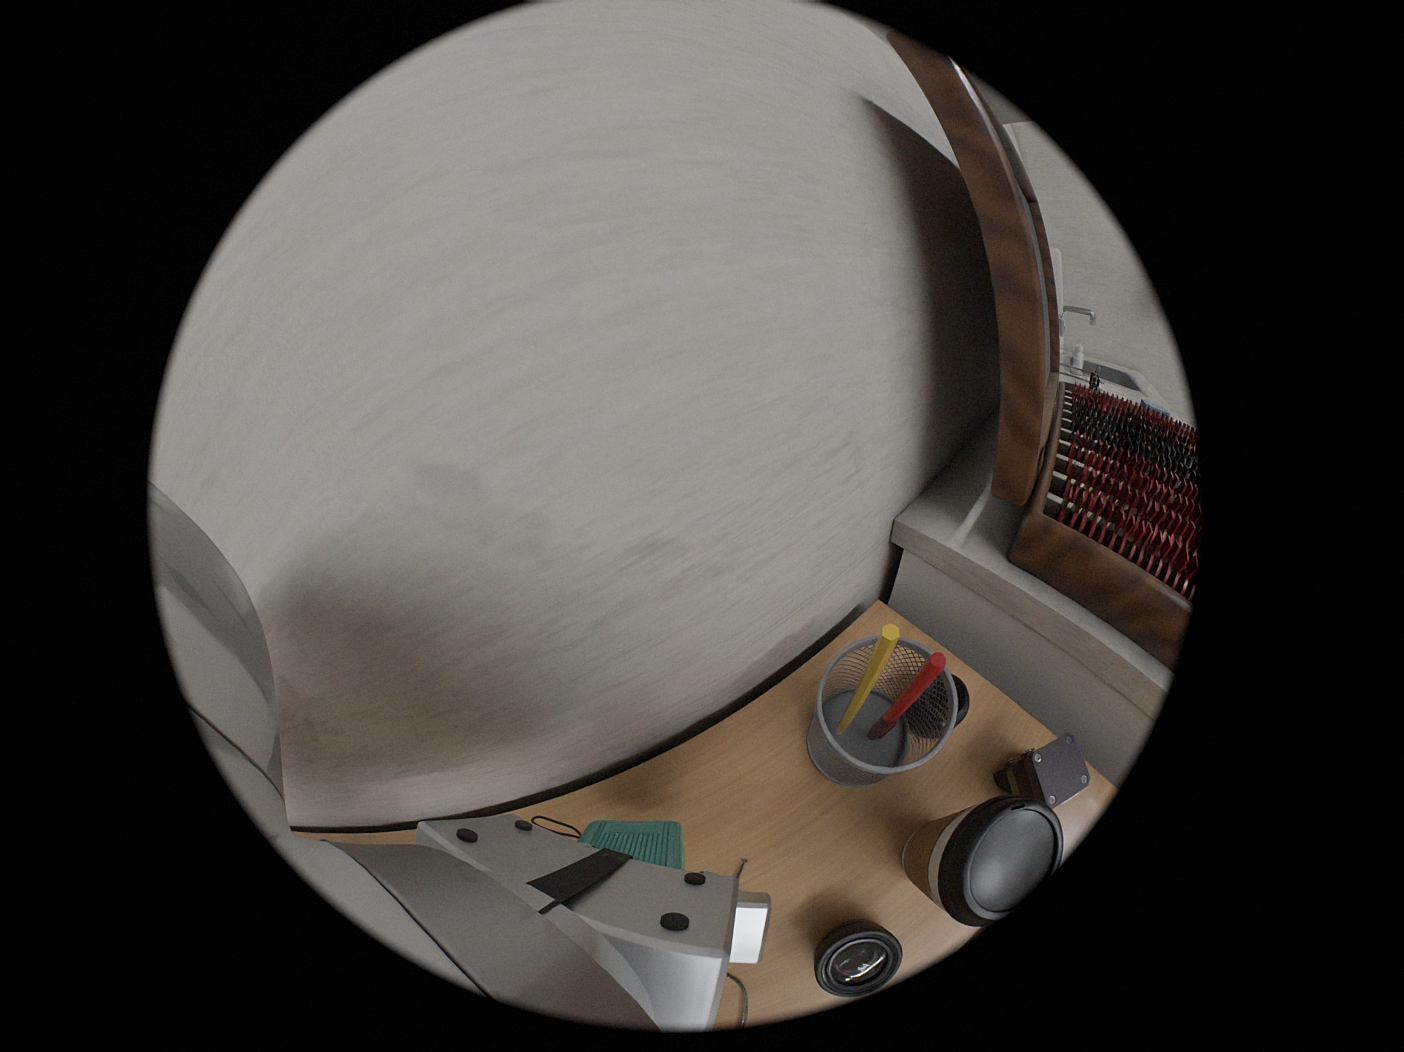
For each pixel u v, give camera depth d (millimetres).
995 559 160
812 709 200
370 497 75
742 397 124
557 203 64
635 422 109
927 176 105
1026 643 129
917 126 78
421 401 74
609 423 105
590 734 181
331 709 84
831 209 98
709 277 96
